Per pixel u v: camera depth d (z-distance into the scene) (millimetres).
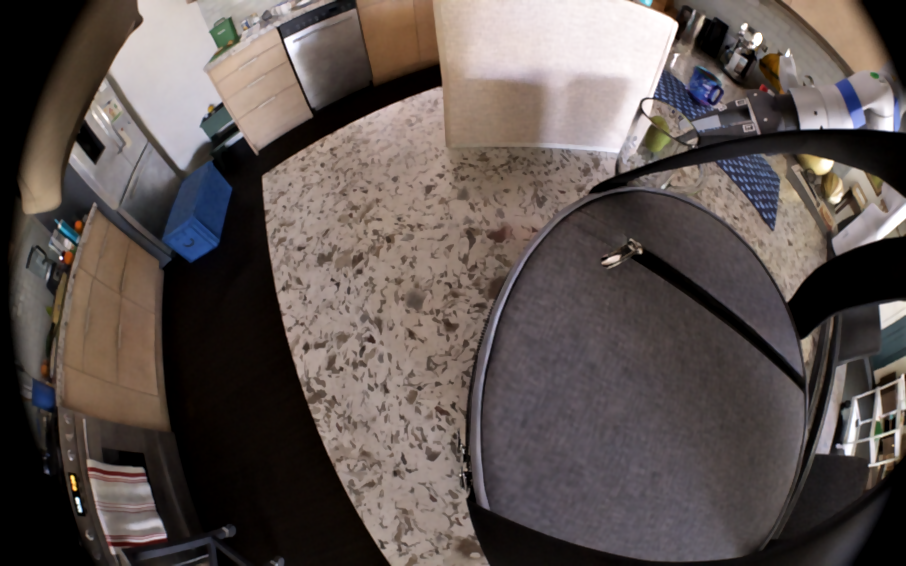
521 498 96
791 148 55
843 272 58
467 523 187
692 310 129
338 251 298
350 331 259
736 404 103
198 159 1698
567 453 102
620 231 151
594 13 199
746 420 97
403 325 263
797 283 279
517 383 117
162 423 794
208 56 1127
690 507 83
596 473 97
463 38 233
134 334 784
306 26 1247
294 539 742
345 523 815
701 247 147
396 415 227
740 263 143
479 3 199
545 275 139
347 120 1847
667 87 510
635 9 184
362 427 221
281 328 1169
